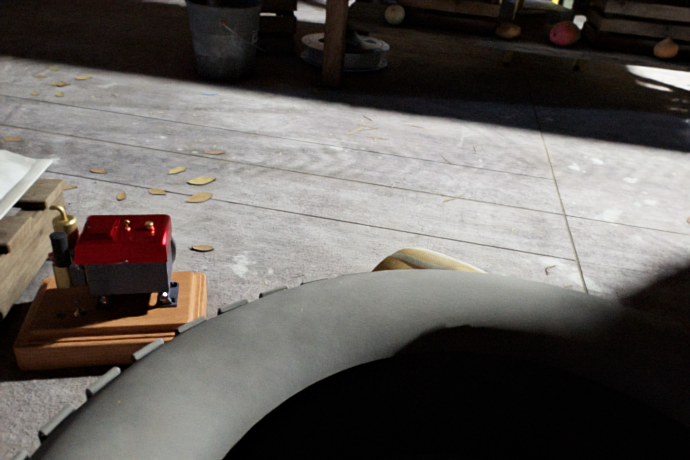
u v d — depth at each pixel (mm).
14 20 2639
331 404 550
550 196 1495
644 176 1665
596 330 433
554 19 2646
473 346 434
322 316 418
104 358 846
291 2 2383
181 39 2596
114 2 3187
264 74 2230
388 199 1402
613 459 529
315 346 398
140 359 392
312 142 1676
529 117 2047
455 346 433
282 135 1703
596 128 2004
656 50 1990
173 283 928
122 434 313
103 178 1371
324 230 1249
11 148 1471
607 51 2057
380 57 2445
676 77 2770
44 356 825
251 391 362
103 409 328
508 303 451
